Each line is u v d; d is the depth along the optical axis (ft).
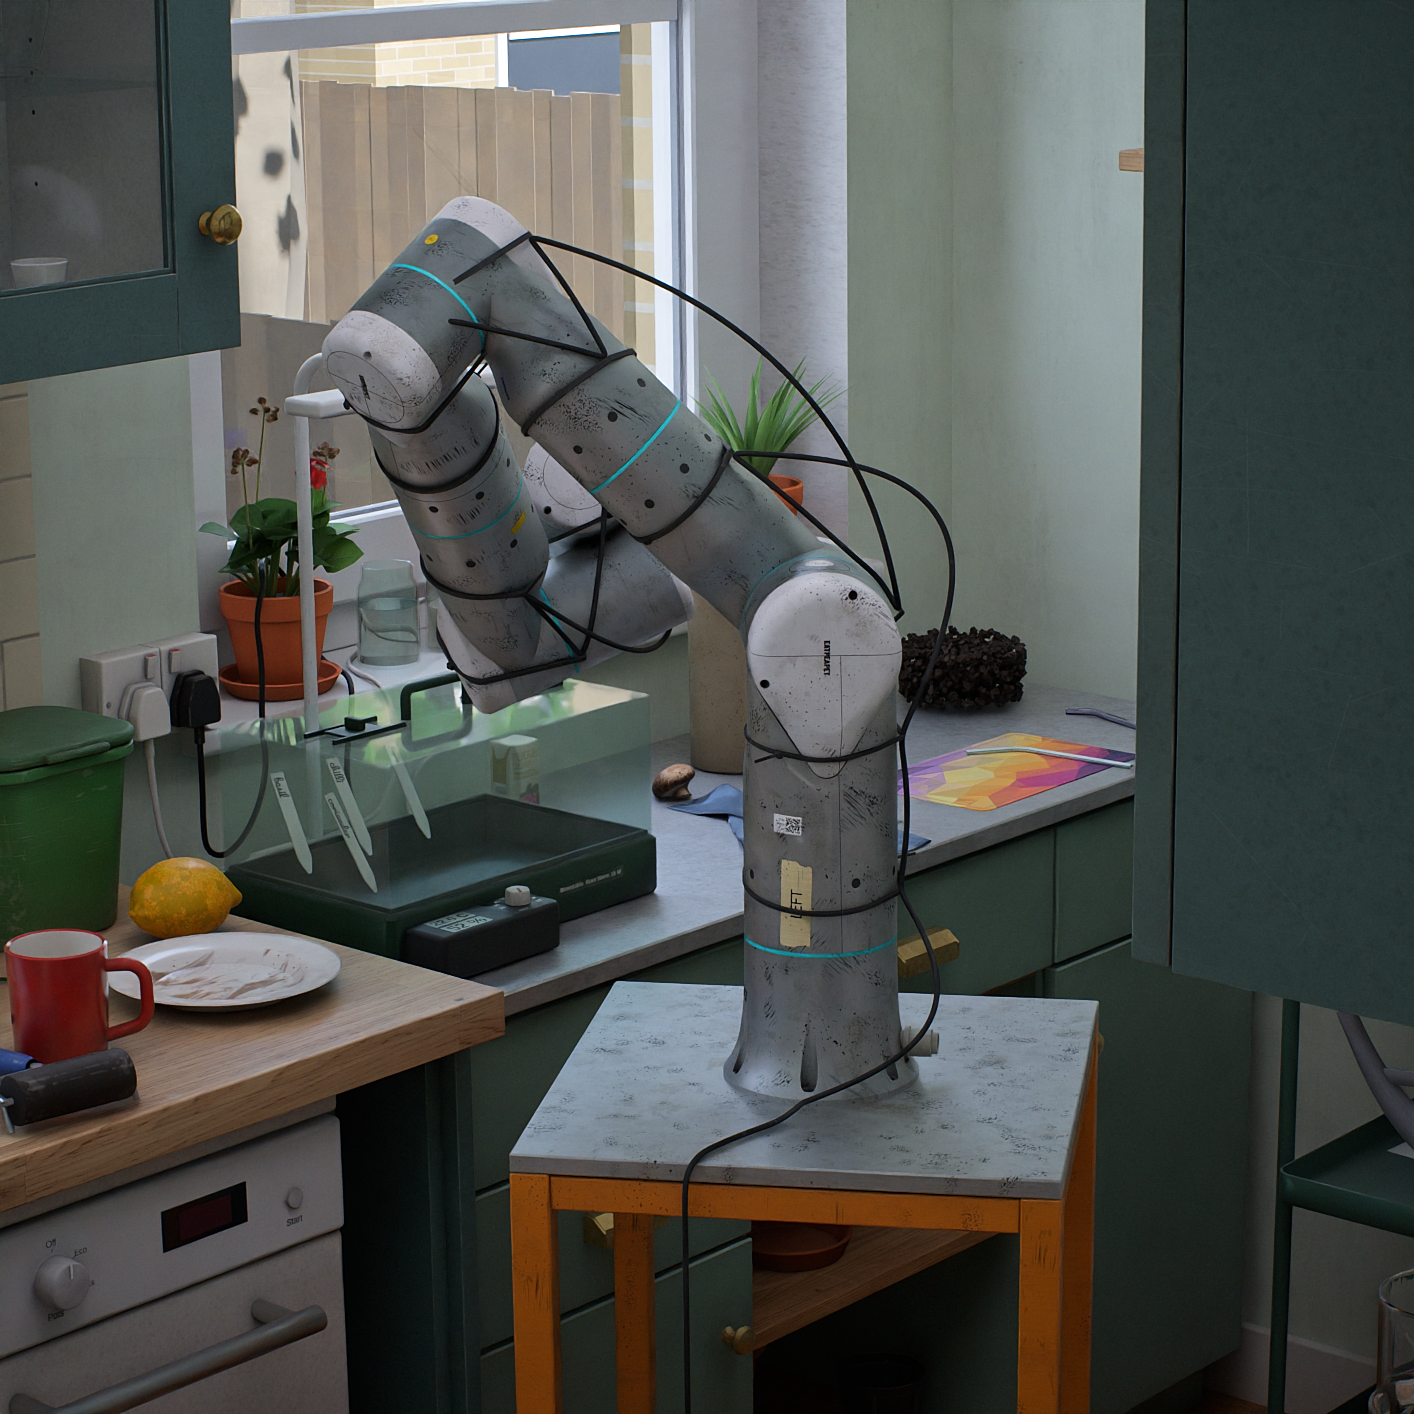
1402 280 4.200
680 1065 9.936
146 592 11.488
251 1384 9.699
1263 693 4.438
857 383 14.008
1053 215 13.976
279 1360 9.766
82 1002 9.413
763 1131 9.427
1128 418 13.924
